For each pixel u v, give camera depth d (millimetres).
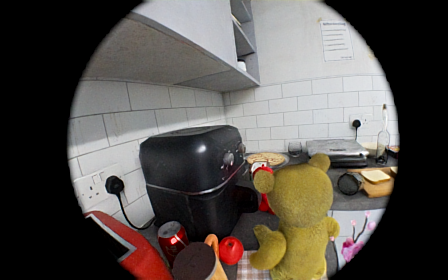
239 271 298
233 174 406
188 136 337
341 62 838
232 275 293
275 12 893
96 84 356
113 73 369
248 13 872
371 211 454
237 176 434
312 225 197
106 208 372
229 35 495
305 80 939
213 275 212
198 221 343
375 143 808
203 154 317
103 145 380
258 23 950
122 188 398
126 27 188
